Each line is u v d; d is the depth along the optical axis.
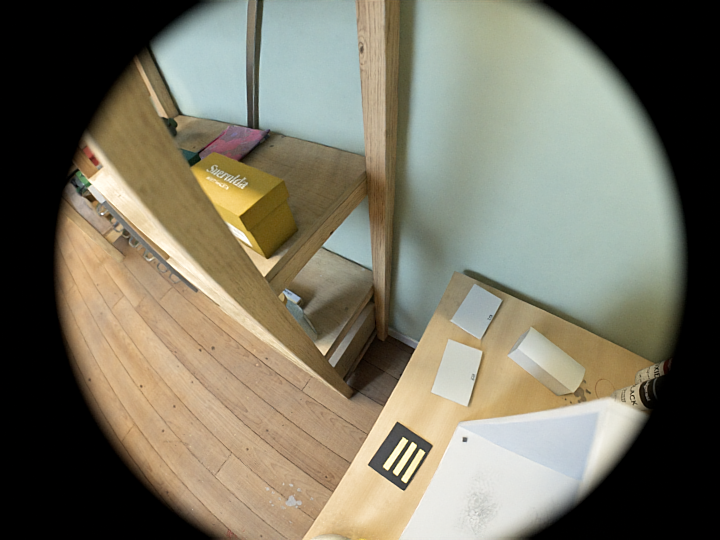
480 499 0.337
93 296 1.523
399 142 0.460
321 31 0.357
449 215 0.531
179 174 0.159
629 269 0.376
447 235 0.579
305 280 0.875
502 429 0.275
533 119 0.310
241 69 0.498
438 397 0.445
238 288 0.260
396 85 0.359
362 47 0.304
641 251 0.340
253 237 0.331
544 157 0.340
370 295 0.881
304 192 0.457
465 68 0.307
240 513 0.866
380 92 0.346
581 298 0.489
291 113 0.536
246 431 1.075
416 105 0.388
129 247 1.781
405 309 1.004
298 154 0.532
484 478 0.356
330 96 0.454
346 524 0.332
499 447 0.381
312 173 0.489
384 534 0.322
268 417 1.114
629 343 0.489
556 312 0.564
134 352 1.289
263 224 0.336
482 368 0.469
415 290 0.849
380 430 0.418
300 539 0.816
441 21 0.273
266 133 0.570
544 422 0.184
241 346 1.316
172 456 0.986
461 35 0.276
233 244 0.231
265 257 0.371
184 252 0.192
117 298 1.508
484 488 0.347
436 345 0.500
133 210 0.468
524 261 0.510
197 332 1.365
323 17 0.336
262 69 0.474
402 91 0.381
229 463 0.989
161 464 0.958
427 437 0.407
